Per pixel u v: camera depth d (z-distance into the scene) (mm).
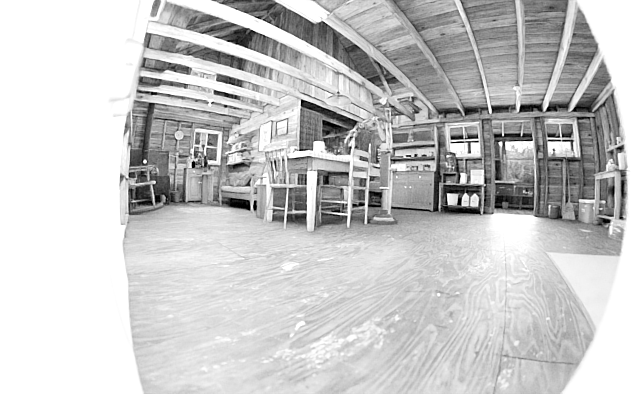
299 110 3977
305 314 661
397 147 5120
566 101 2326
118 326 212
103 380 76
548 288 602
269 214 2590
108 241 285
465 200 3883
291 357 446
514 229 2027
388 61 2684
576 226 1808
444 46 2150
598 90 1498
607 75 1080
